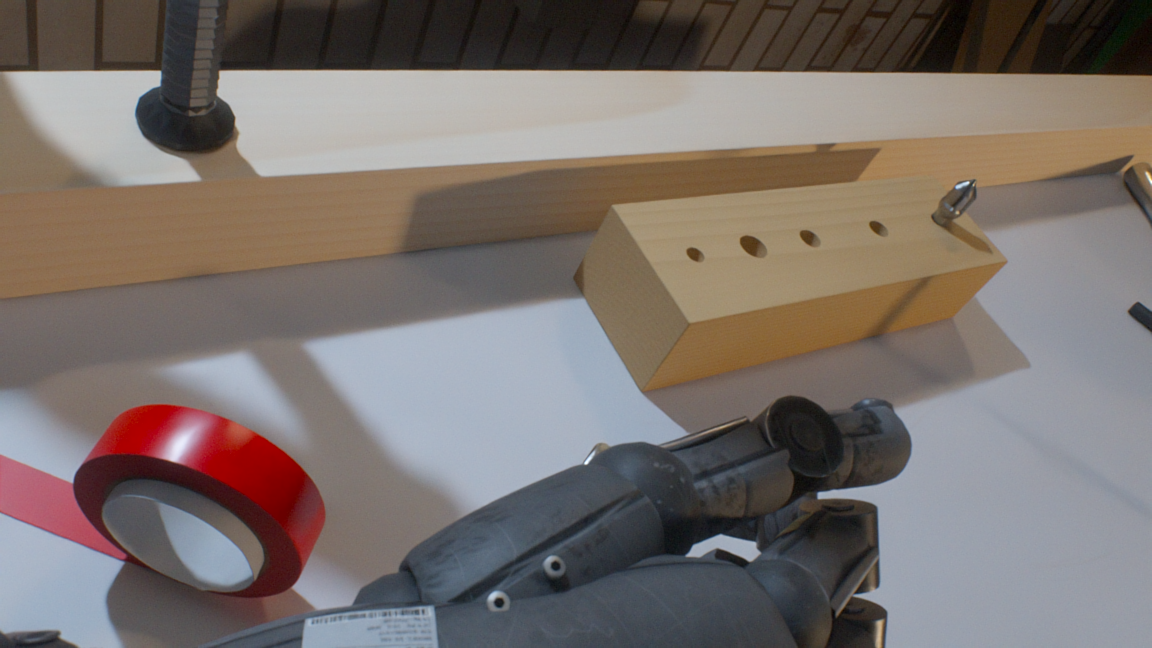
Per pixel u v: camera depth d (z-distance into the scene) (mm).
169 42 229
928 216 371
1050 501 343
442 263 307
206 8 222
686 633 108
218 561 208
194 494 183
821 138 376
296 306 274
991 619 295
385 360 274
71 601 201
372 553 234
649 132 332
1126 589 328
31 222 226
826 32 1712
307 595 221
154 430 182
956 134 425
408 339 282
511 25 1347
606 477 125
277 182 254
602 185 326
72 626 198
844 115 396
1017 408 373
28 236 229
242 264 273
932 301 367
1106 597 321
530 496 120
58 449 221
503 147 296
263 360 258
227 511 185
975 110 451
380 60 1284
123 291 256
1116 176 562
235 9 1120
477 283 307
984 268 365
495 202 305
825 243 332
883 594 286
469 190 294
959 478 333
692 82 367
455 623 101
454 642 99
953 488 328
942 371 370
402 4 1228
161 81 238
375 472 249
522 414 279
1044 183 518
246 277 274
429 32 1286
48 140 231
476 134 295
